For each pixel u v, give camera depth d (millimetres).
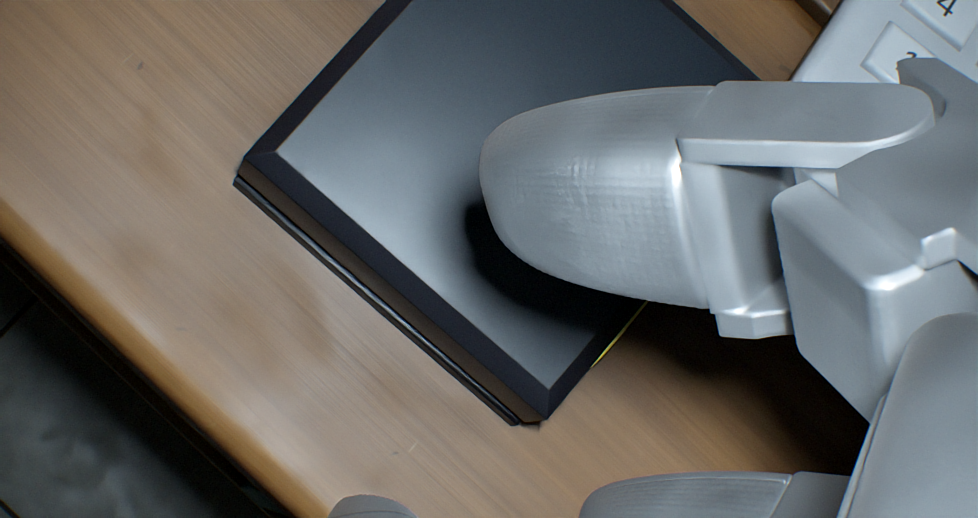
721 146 196
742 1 398
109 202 366
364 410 372
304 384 370
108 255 365
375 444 372
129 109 369
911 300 173
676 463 384
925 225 171
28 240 364
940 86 195
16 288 1256
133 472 1258
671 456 383
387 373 374
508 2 347
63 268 364
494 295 341
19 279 1161
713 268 206
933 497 137
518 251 223
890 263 174
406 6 343
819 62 385
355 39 344
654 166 202
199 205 370
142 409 1264
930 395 146
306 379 370
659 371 385
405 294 341
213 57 374
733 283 207
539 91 346
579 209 210
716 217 202
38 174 364
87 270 364
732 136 196
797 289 191
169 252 368
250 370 368
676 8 356
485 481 375
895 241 176
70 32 368
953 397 145
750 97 203
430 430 374
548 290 343
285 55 377
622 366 383
